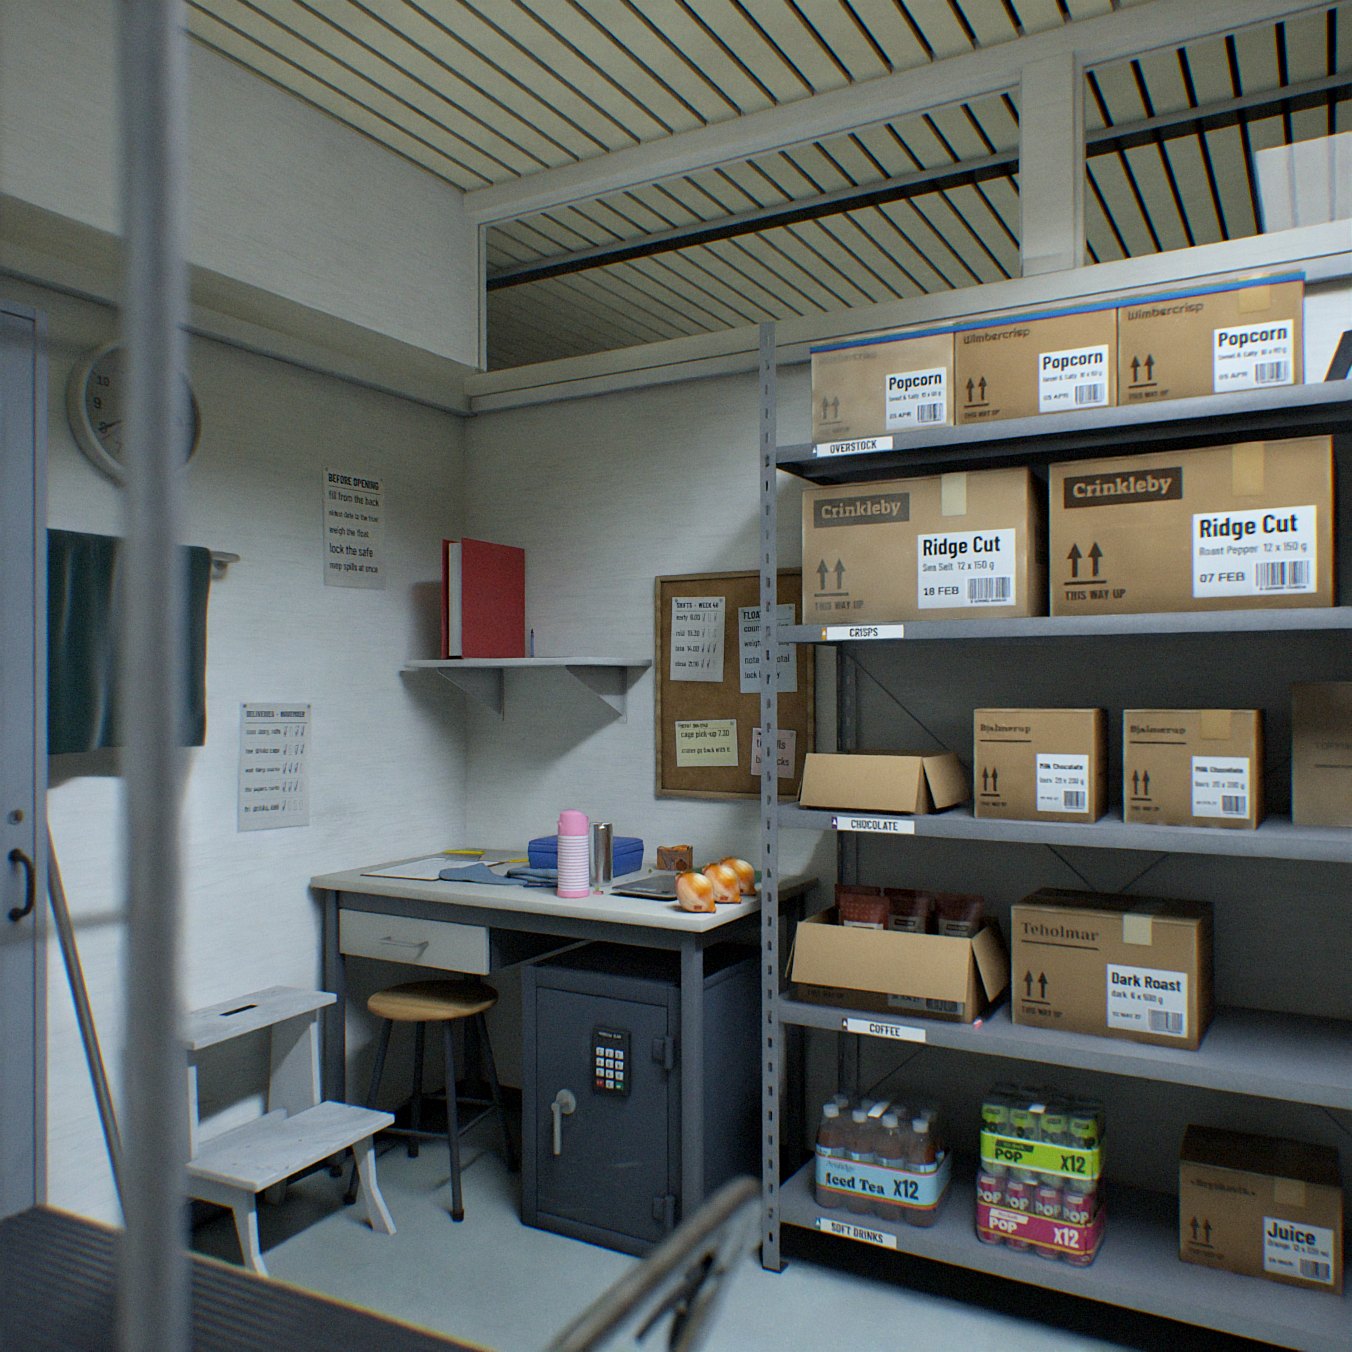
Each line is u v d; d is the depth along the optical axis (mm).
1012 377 2195
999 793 2184
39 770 1790
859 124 2819
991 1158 2178
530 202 3298
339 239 2957
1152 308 2077
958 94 2684
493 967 2631
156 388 435
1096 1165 2104
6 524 1748
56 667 2198
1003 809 2180
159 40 436
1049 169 2545
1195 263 2396
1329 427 2192
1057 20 2510
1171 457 2038
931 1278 2334
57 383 2299
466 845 3374
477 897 2571
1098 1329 2146
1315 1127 2289
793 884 2698
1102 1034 2130
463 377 3377
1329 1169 2069
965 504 2231
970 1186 2441
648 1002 2409
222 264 2644
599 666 2998
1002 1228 2167
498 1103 2842
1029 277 2565
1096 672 2499
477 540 3053
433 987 2855
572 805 3187
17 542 1762
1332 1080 1897
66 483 2315
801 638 2339
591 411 3159
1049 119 2546
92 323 2365
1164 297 2066
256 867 2717
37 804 1787
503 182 3303
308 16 2485
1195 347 2043
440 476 3287
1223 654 2374
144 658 433
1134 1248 2169
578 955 2676
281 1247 2473
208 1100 2598
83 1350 983
